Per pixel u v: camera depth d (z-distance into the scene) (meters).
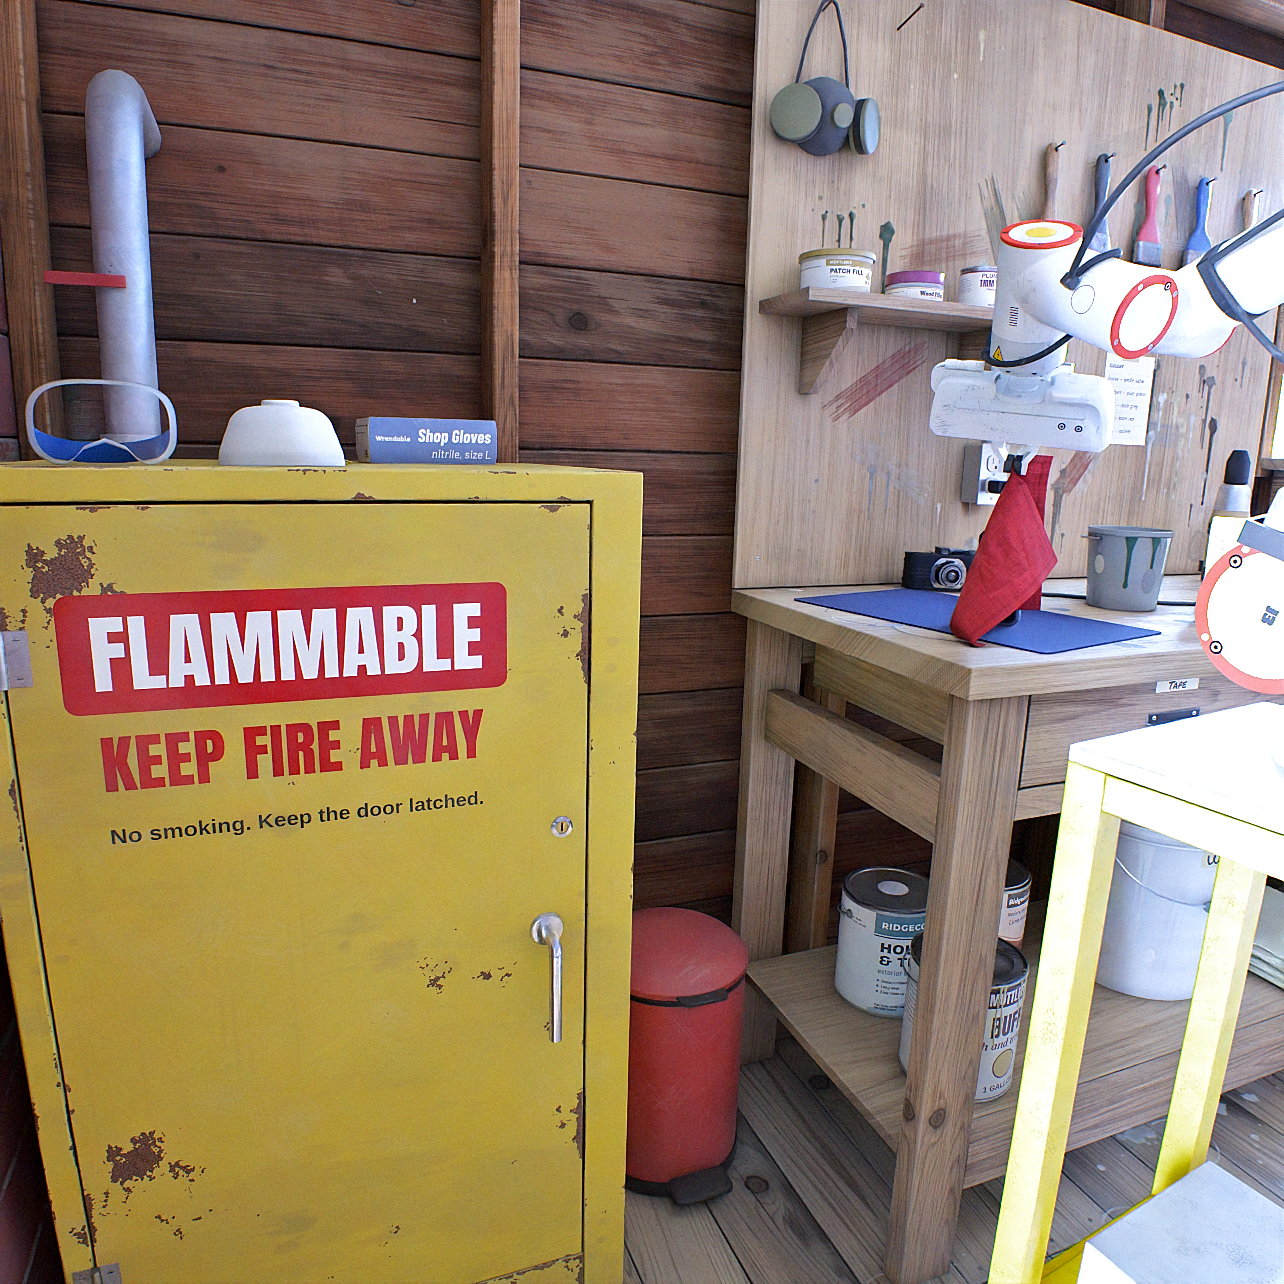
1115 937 1.523
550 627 0.920
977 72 1.452
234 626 0.810
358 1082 0.947
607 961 1.028
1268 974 1.561
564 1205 1.079
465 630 0.889
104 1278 0.887
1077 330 0.853
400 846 0.910
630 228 1.401
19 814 0.777
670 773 1.631
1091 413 0.968
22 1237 0.909
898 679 1.295
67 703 0.772
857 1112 1.546
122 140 0.962
